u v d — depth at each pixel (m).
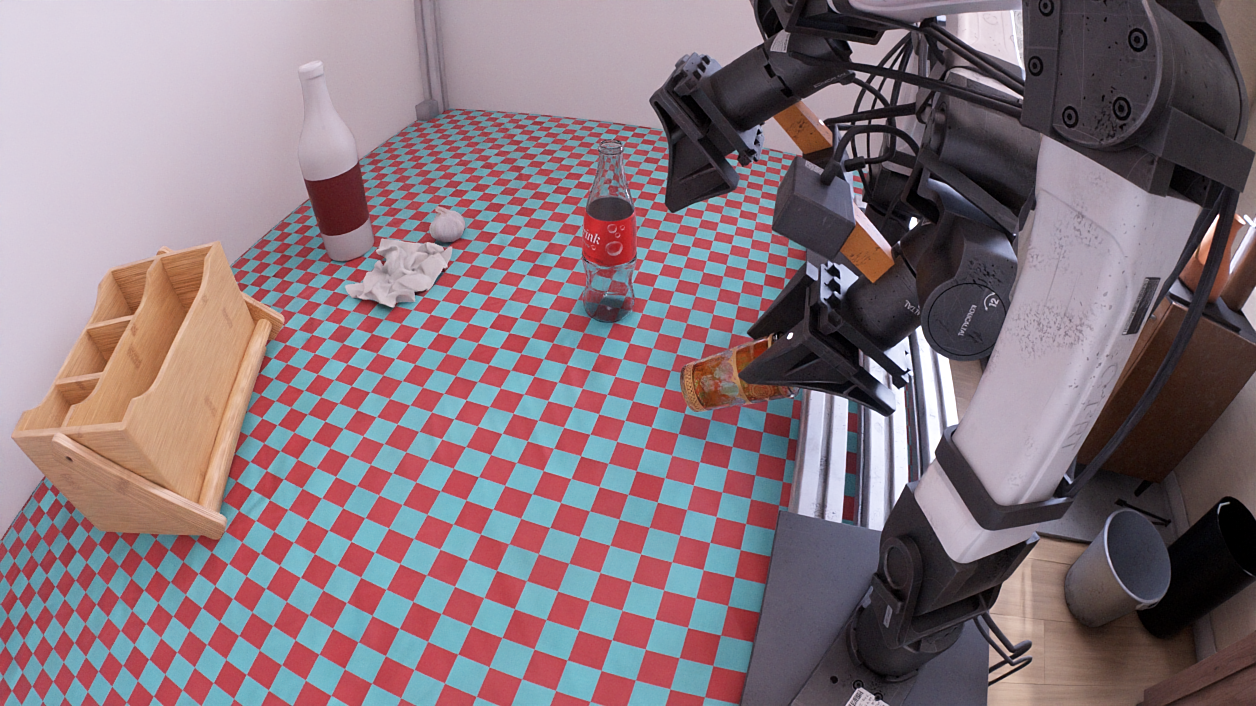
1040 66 0.135
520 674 0.371
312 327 0.636
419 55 1.049
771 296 0.695
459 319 0.650
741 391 0.453
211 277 0.473
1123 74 0.102
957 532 0.230
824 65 0.352
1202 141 0.097
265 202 0.776
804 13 0.319
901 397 0.522
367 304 0.668
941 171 0.286
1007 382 0.205
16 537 0.362
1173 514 1.220
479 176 0.912
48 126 0.356
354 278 0.707
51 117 0.356
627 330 0.642
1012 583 1.174
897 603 0.259
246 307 0.554
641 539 0.458
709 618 0.407
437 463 0.506
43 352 0.421
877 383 0.391
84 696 0.272
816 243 0.342
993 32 0.279
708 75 0.424
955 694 0.304
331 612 0.391
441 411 0.551
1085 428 0.183
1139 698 0.835
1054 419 0.179
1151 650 0.925
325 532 0.444
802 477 0.457
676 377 0.592
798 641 0.348
